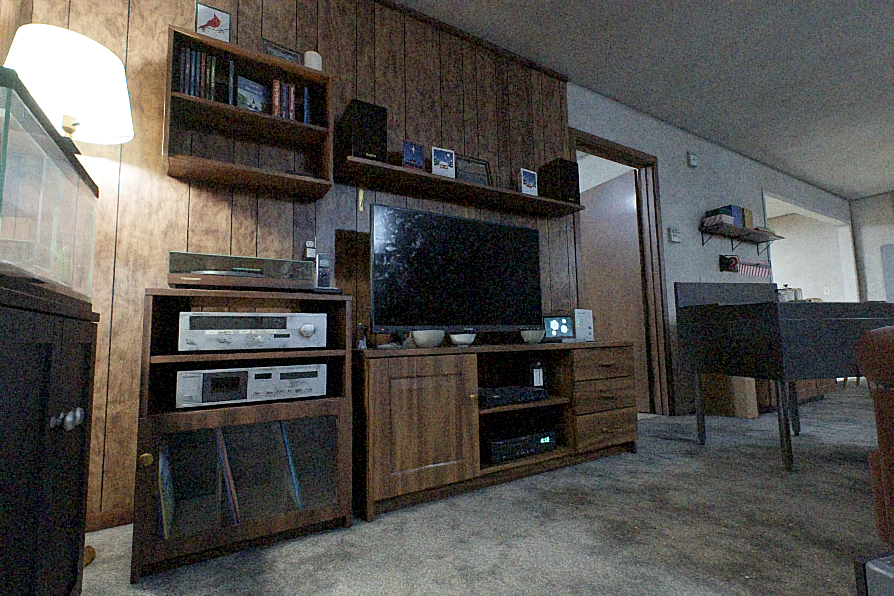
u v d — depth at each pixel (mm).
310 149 1885
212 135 1683
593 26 2365
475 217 2334
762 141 3843
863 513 1398
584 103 2935
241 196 1717
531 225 2552
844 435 2430
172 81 1482
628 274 3409
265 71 1713
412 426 1501
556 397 1987
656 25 2368
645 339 3255
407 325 1763
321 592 1022
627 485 1701
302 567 1136
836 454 2064
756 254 4094
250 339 1287
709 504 1496
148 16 1606
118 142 1429
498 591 1012
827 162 4357
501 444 1757
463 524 1377
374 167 1839
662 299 3194
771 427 2672
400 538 1289
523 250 2144
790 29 2421
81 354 924
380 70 2109
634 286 3355
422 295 1813
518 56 2593
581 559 1148
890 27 2422
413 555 1186
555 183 2471
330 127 1741
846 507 1447
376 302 1700
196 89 1515
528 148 2600
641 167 3338
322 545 1257
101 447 1416
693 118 3404
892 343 900
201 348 1217
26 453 659
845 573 1055
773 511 1429
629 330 3387
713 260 3655
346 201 1951
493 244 2045
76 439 909
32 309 645
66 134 1258
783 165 4411
